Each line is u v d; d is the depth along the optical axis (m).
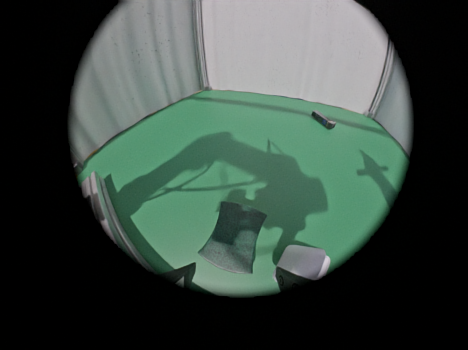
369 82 0.333
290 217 0.120
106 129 0.256
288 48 0.467
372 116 0.368
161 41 0.383
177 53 0.503
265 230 0.109
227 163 0.218
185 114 0.430
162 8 0.293
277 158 0.225
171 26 0.395
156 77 0.441
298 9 0.320
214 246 0.077
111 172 0.155
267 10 0.377
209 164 0.215
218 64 0.663
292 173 0.189
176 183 0.171
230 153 0.243
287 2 0.320
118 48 0.218
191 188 0.166
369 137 0.250
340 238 0.069
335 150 0.226
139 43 0.291
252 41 0.516
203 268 0.061
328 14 0.270
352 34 0.265
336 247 0.060
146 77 0.388
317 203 0.129
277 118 0.382
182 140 0.283
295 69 0.506
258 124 0.349
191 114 0.428
